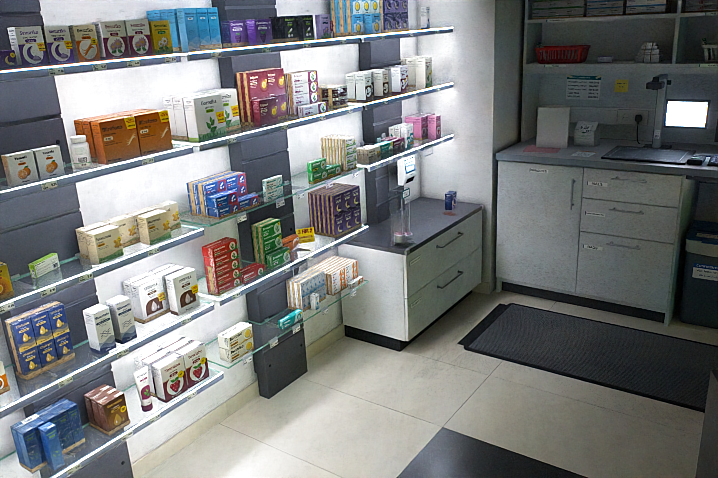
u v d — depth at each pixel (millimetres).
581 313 3821
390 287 3392
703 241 3410
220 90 2519
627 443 2674
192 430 2836
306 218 3288
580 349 3410
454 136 3960
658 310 3608
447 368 3312
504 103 3887
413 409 2984
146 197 2467
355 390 3162
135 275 2478
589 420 2835
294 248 3022
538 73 3944
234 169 2790
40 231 2057
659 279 3534
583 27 3959
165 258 2585
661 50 3642
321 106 2895
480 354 3429
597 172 3557
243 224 2861
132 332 2231
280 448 2764
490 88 3736
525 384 3133
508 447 2690
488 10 3608
